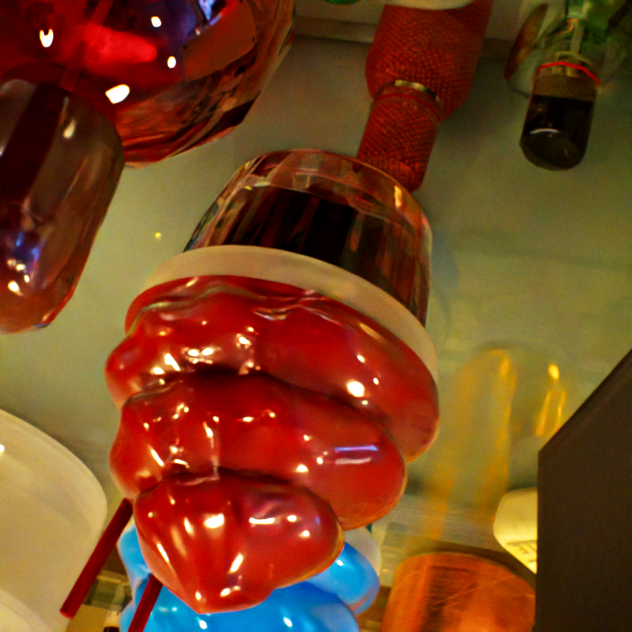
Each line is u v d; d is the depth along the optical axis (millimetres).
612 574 72
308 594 385
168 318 304
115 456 312
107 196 246
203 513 295
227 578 298
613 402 75
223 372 302
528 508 417
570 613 75
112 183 247
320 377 300
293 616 379
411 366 308
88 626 1597
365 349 299
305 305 299
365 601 407
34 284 232
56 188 235
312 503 297
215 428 294
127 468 309
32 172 234
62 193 236
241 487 294
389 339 305
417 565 473
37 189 233
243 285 302
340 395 303
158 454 300
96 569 314
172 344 303
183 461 299
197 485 296
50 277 234
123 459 309
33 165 234
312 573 307
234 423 294
